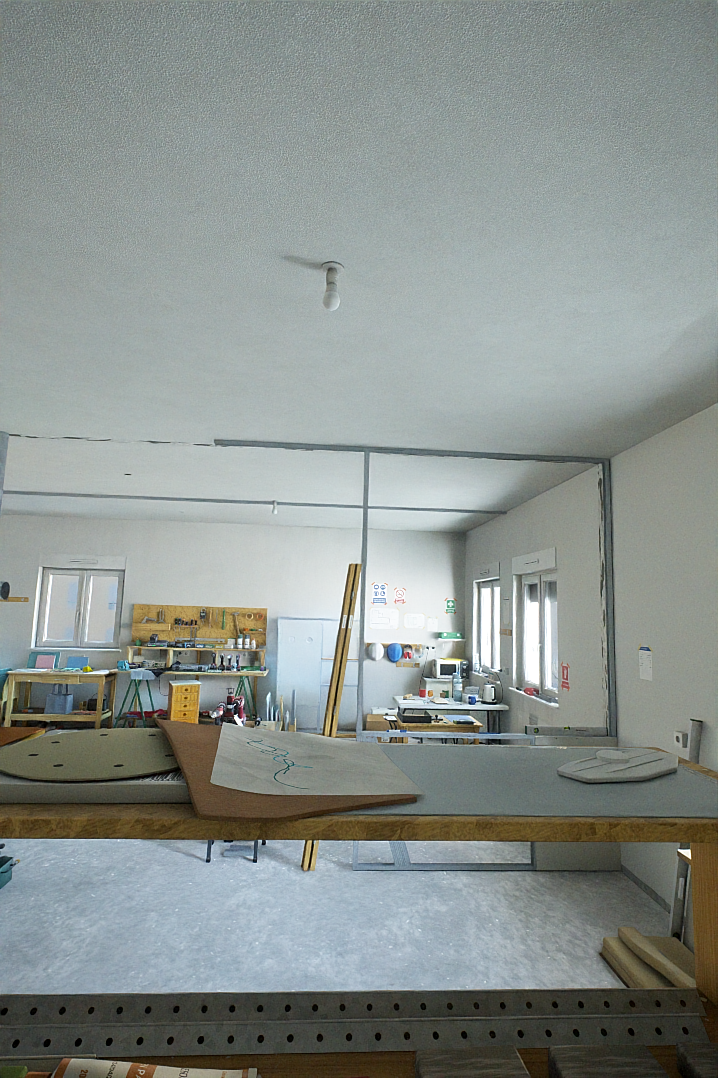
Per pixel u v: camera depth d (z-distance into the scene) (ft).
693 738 10.489
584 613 15.408
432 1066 1.759
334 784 1.939
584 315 7.569
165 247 6.395
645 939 9.587
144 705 26.516
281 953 9.622
